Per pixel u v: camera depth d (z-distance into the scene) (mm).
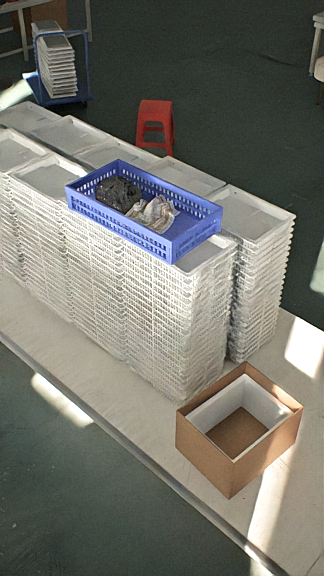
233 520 2183
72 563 2766
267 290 2583
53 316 2998
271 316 2764
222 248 2282
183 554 2807
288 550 2101
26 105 3430
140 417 2530
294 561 2071
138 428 2487
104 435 3311
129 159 2940
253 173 5576
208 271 2171
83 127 3162
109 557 2790
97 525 2909
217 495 2259
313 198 5255
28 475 3112
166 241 2076
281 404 2365
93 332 2811
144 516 2949
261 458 2256
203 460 2266
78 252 2554
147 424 2503
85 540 2850
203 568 2758
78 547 2824
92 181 2434
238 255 2400
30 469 3139
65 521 2922
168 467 2347
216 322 2421
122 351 2724
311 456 2397
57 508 2973
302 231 4862
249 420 2522
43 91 6540
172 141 5743
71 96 6449
